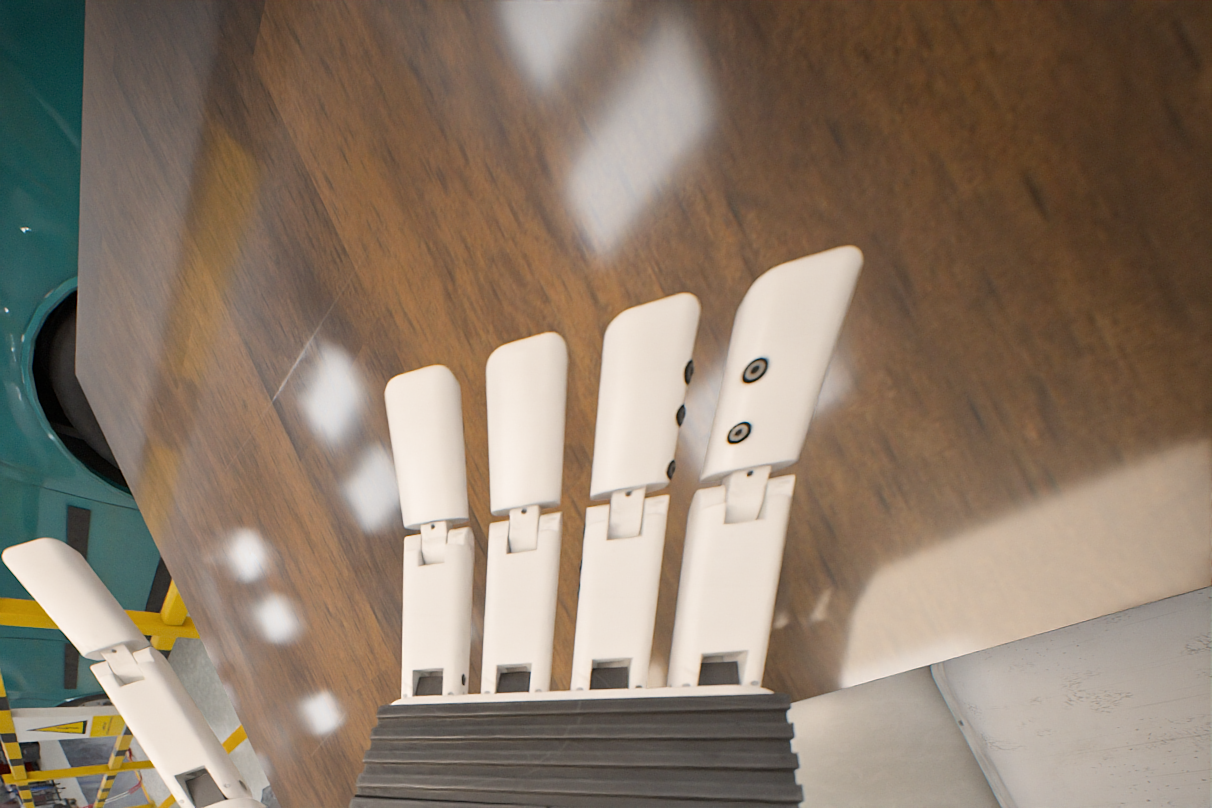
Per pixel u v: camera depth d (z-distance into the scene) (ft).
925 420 0.434
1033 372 0.388
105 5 1.021
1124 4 0.319
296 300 0.914
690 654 0.281
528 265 0.618
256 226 0.924
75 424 3.924
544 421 0.261
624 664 0.313
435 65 0.618
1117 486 0.378
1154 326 0.347
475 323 0.690
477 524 0.796
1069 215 0.356
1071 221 0.356
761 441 0.243
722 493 0.265
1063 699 1.153
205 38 0.863
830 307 0.208
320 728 1.379
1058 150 0.351
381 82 0.672
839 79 0.407
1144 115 0.326
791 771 0.217
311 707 1.376
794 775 0.215
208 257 1.052
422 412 0.273
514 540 0.308
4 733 5.610
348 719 1.260
